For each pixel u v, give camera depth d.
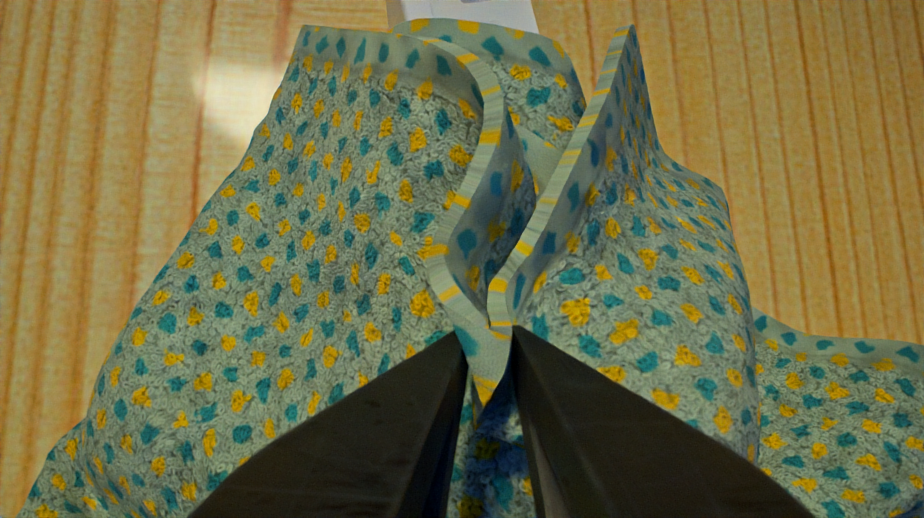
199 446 0.163
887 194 0.240
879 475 0.181
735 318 0.145
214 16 0.239
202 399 0.167
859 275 0.232
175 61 0.234
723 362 0.132
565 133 0.156
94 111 0.228
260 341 0.173
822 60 0.250
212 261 0.182
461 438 0.135
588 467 0.069
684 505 0.061
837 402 0.200
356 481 0.066
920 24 0.257
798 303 0.228
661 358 0.127
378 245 0.153
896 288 0.232
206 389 0.168
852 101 0.247
